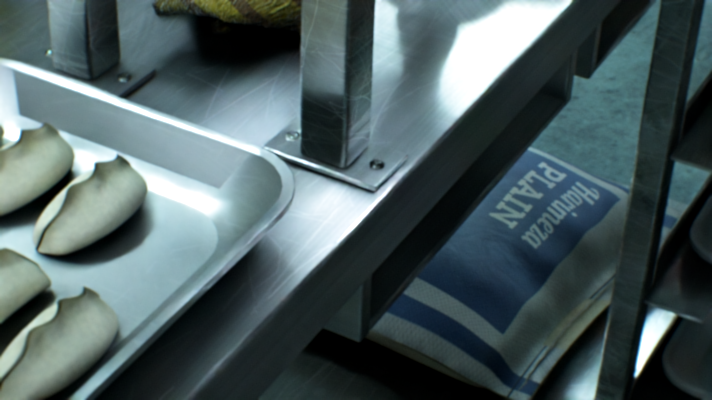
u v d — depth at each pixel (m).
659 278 1.059
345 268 0.664
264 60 0.770
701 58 2.443
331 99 0.669
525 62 0.790
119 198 0.639
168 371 0.583
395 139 0.716
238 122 0.723
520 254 1.496
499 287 1.458
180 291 0.618
